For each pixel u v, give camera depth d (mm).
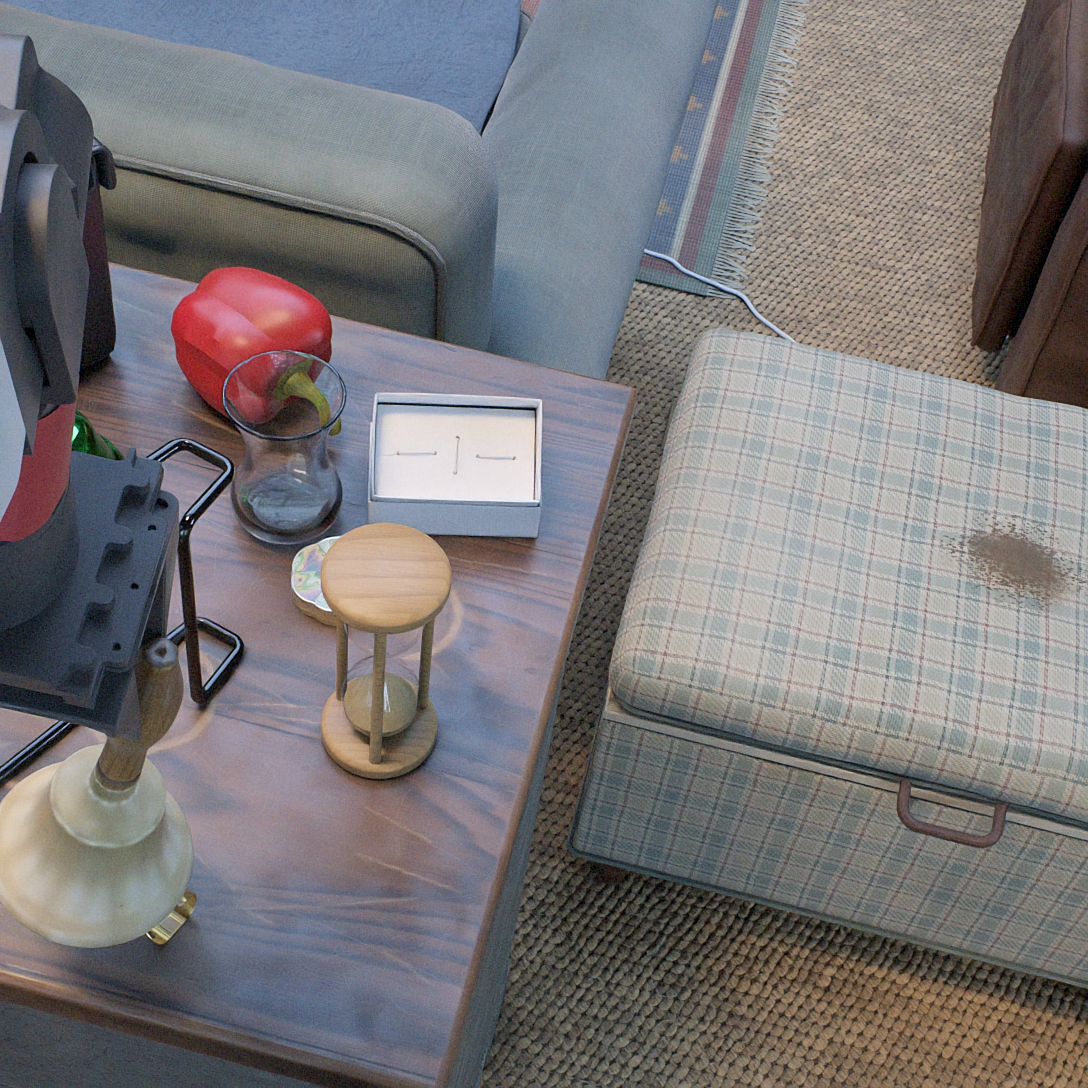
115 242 1119
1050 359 1943
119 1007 720
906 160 2525
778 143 2519
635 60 1589
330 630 853
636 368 2191
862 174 2493
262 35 1832
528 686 844
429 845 782
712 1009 1647
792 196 2444
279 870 767
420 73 1806
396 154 1073
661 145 1567
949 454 1563
